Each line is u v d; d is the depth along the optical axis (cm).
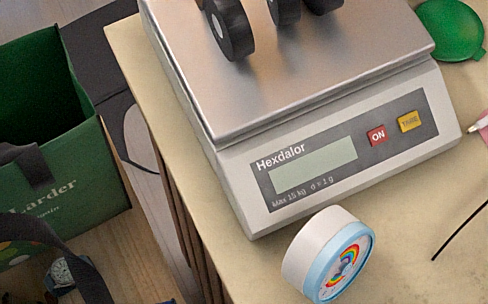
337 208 90.3
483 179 99.8
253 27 96.0
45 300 114.7
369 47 94.7
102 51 207.0
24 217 77.7
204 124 91.4
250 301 94.2
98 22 210.5
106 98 201.2
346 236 86.7
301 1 97.4
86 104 99.0
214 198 99.3
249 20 96.3
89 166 101.0
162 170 135.8
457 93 104.7
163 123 103.4
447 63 106.4
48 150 93.2
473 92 104.7
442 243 96.7
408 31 95.6
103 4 213.2
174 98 104.8
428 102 96.9
